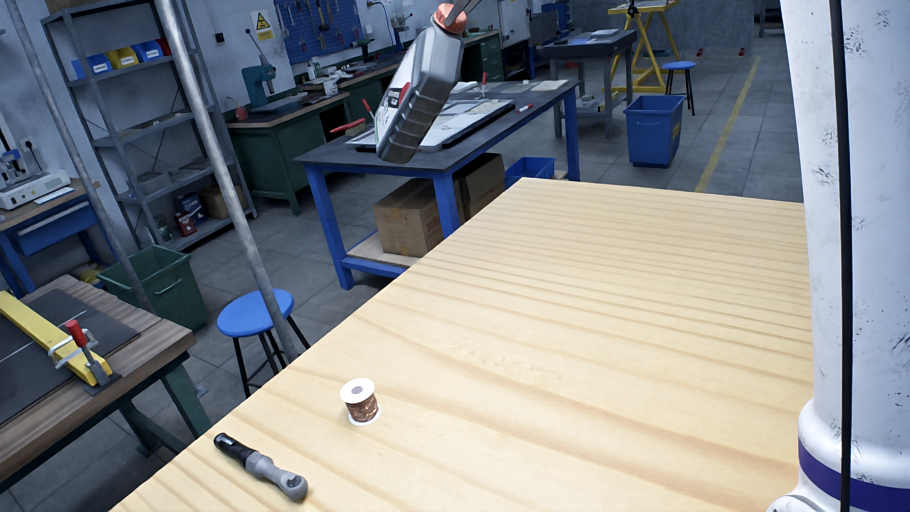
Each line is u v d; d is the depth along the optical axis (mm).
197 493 869
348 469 877
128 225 3730
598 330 1105
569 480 793
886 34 293
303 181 4099
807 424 422
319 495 836
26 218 2649
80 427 1122
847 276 304
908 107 297
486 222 1660
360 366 1122
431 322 1226
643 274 1264
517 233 1560
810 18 330
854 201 335
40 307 1534
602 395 939
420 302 1309
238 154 4148
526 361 1055
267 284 1414
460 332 1175
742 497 711
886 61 297
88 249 3450
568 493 772
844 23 309
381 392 1039
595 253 1388
